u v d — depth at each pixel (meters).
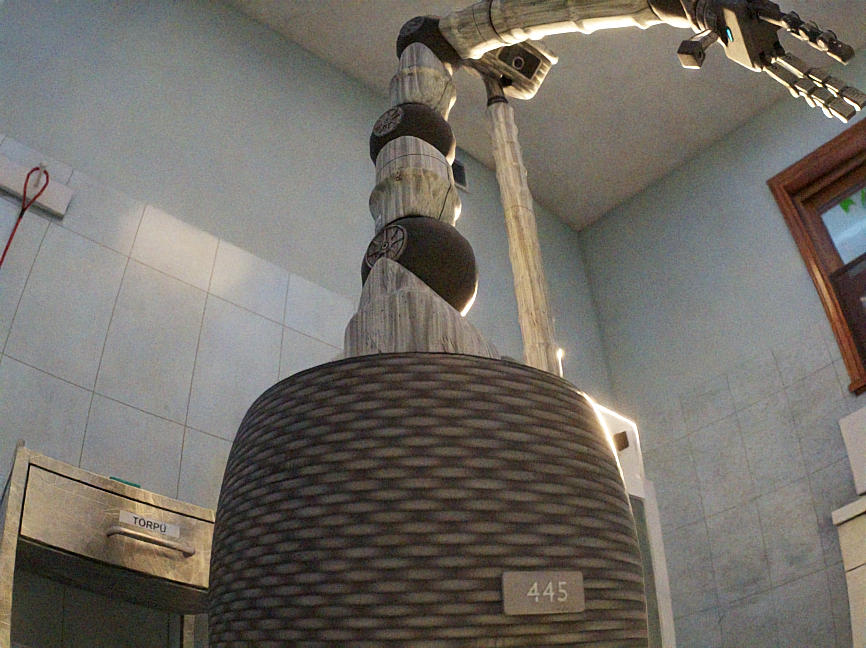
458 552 0.368
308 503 0.396
